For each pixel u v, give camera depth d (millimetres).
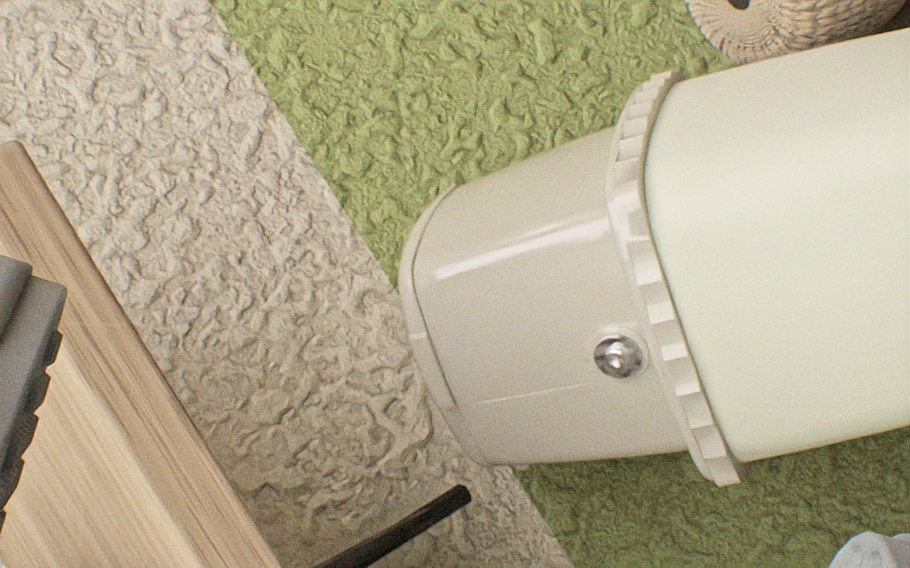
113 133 717
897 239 583
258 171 734
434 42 785
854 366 605
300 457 698
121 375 490
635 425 645
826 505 774
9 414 134
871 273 589
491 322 642
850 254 588
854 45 645
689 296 606
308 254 729
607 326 626
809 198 586
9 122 703
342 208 741
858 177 581
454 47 788
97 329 492
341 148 751
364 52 771
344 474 702
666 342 611
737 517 756
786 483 770
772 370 611
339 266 732
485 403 657
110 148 714
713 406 623
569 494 732
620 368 626
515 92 791
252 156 735
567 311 630
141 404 489
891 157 577
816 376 609
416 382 726
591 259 621
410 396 723
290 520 687
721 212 595
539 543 720
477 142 775
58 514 551
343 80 762
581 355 635
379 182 752
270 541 682
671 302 606
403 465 711
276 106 747
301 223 732
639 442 649
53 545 570
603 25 820
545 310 633
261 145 738
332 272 730
